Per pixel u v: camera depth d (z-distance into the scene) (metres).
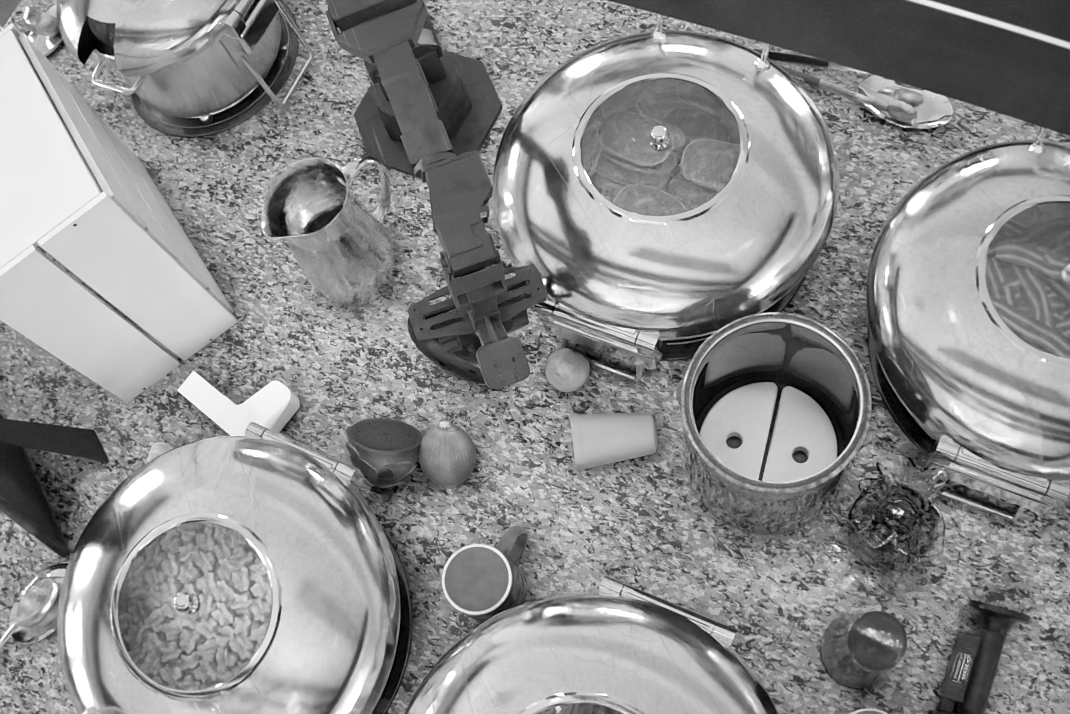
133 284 1.267
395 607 1.150
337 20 1.100
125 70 1.407
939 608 1.172
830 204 1.223
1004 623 1.107
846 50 0.389
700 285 1.186
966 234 1.133
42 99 1.200
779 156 1.211
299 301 1.458
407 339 1.409
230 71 1.516
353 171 1.297
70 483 1.416
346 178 1.298
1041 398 1.059
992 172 1.166
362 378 1.400
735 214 1.189
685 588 1.231
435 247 1.453
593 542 1.270
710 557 1.240
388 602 1.142
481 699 1.047
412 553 1.302
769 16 0.391
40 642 1.338
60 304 1.211
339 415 1.386
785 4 0.380
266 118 1.584
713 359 1.150
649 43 1.309
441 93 1.445
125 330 1.324
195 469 1.200
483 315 1.120
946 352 1.103
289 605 1.107
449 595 1.178
